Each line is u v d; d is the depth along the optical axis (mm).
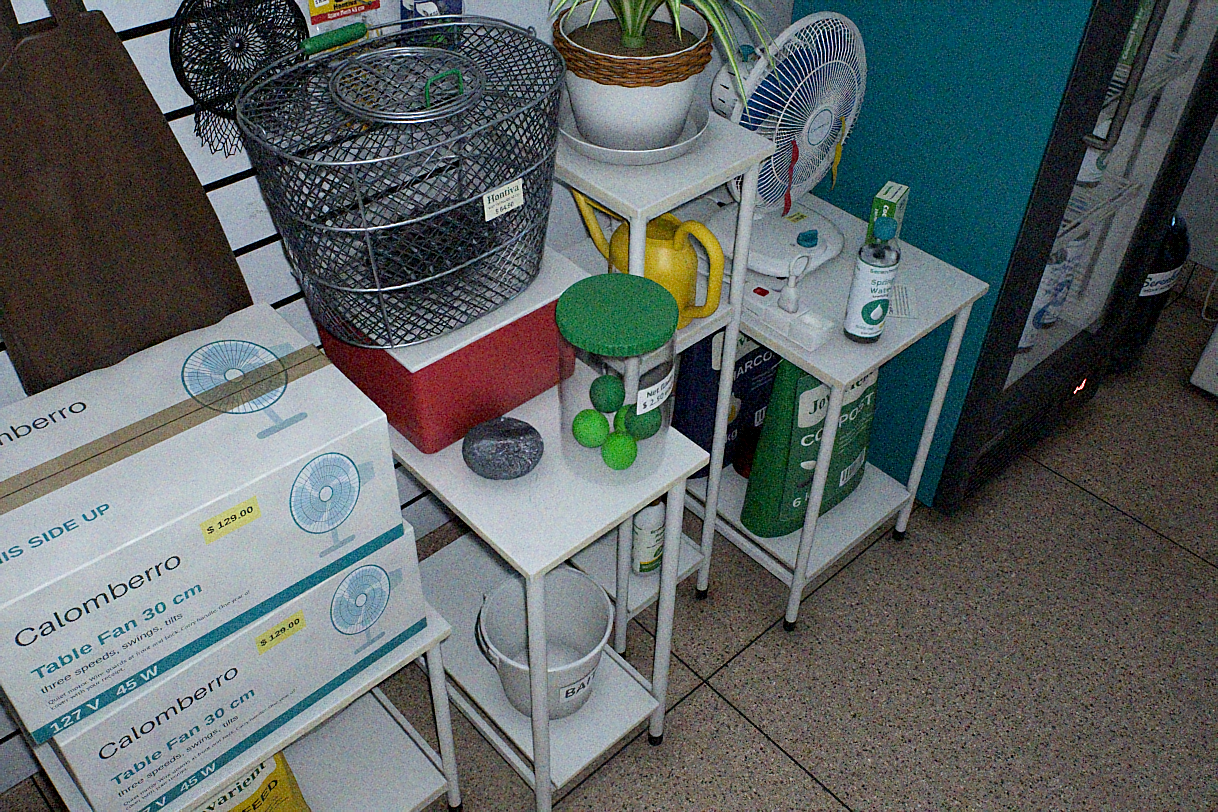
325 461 1244
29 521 1140
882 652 2159
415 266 1425
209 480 1187
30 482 1181
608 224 2128
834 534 2182
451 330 1426
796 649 2160
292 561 1294
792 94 1744
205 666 1279
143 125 1229
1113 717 2064
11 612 1071
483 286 1417
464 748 1989
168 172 1271
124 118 1196
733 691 2086
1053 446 2598
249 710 1376
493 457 1475
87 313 1269
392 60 1446
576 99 1505
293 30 1451
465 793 1925
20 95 1126
